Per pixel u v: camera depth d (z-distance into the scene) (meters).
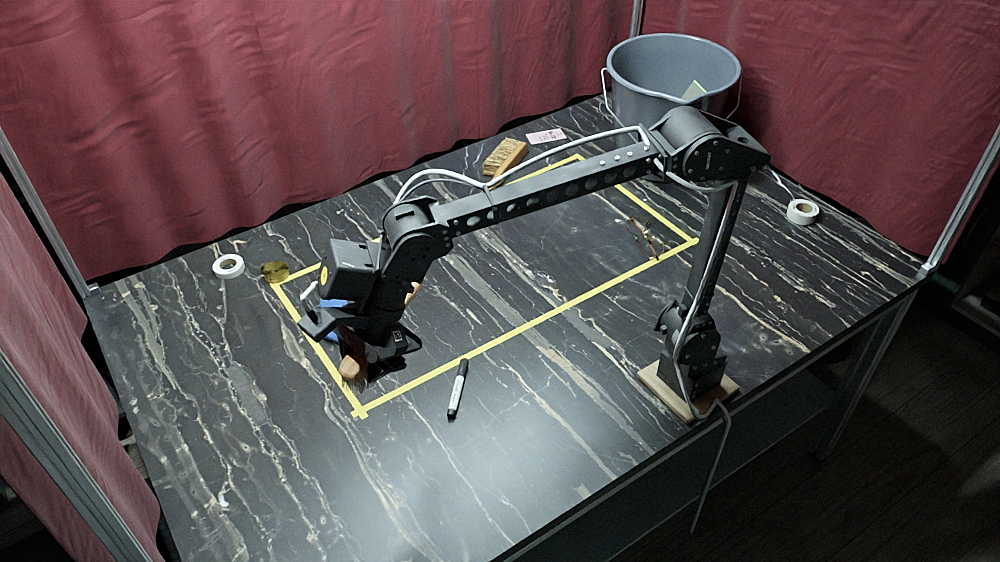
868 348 1.782
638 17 2.045
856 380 1.841
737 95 1.881
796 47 1.696
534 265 1.635
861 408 2.222
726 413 1.313
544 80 2.026
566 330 1.492
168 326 1.525
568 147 0.973
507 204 0.937
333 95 1.685
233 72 1.536
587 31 2.026
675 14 1.984
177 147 1.547
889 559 1.882
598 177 0.954
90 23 1.338
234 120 1.581
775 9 1.705
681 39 1.829
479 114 1.958
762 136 1.890
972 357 2.354
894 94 1.545
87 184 1.497
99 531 0.636
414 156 1.924
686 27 1.943
